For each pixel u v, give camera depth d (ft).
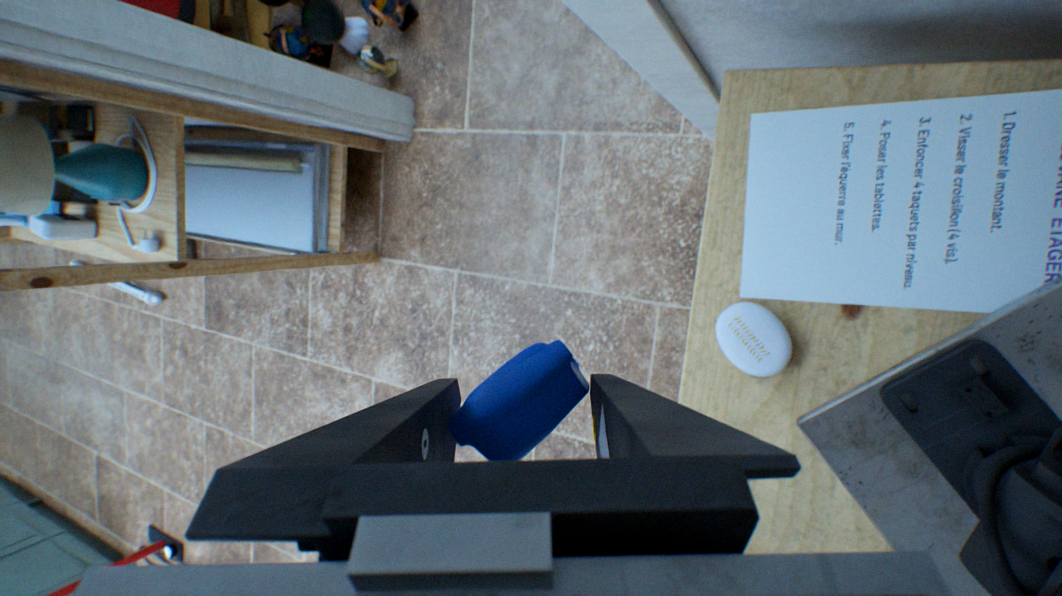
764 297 1.452
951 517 1.266
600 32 1.622
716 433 0.281
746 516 0.209
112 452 8.811
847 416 1.343
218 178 5.915
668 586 0.200
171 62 3.304
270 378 6.785
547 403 0.479
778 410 1.468
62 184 4.485
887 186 1.301
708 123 2.979
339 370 6.207
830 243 1.368
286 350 6.592
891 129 1.285
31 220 4.229
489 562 0.194
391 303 5.743
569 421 4.913
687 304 4.319
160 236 4.070
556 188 4.737
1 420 10.714
